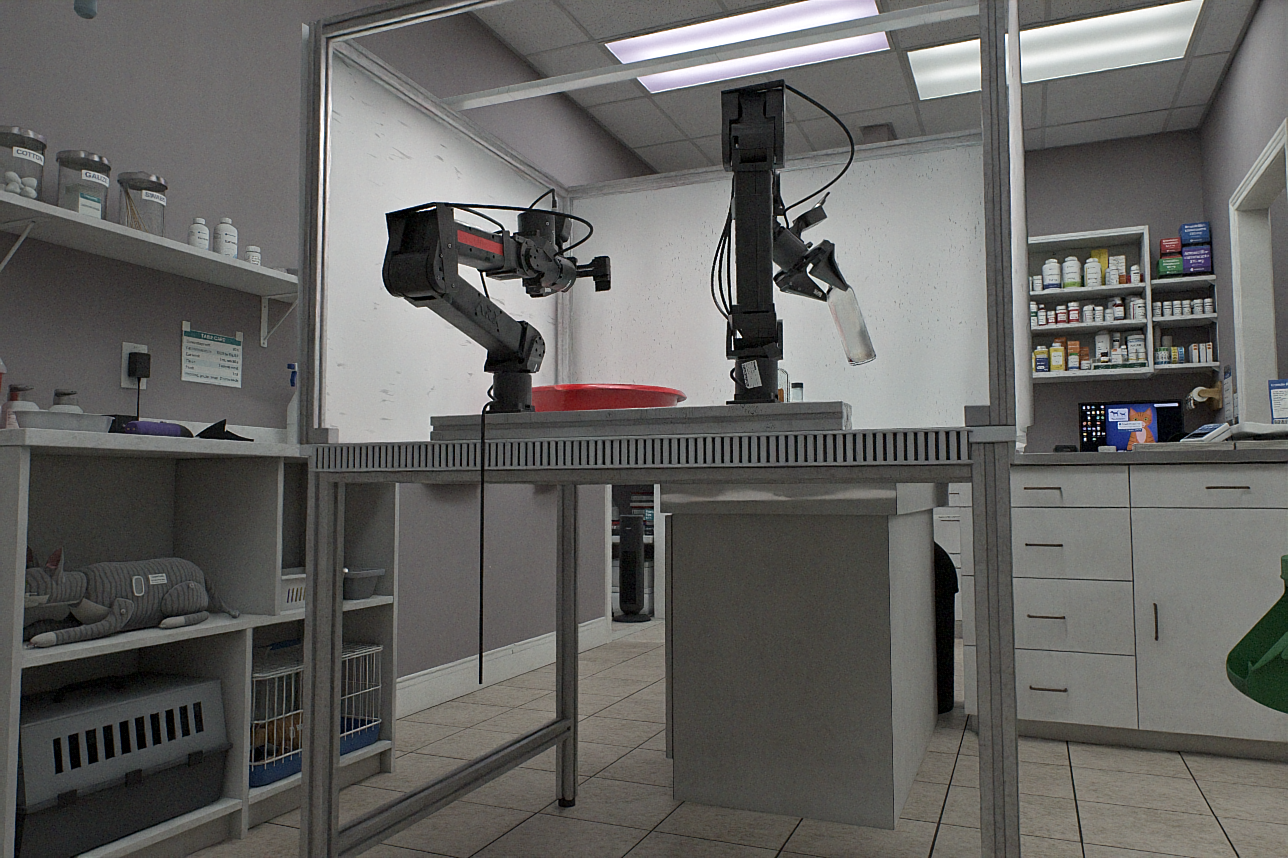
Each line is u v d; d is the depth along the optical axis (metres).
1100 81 4.408
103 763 1.824
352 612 2.683
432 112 1.899
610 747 2.852
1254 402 4.112
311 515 1.527
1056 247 5.142
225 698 2.148
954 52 4.115
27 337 2.062
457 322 1.324
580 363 2.447
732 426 1.263
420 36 3.454
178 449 1.955
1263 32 3.642
